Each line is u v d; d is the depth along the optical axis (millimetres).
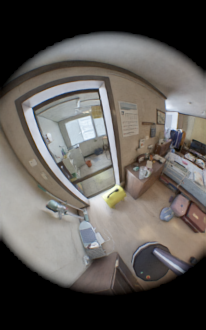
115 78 295
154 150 1264
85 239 504
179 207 559
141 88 446
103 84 326
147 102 624
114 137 721
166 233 399
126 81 344
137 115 692
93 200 1360
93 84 317
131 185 1120
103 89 379
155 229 559
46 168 482
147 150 1240
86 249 352
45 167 471
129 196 1312
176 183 929
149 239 446
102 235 677
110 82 320
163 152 1360
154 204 982
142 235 553
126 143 867
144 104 630
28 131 219
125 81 342
